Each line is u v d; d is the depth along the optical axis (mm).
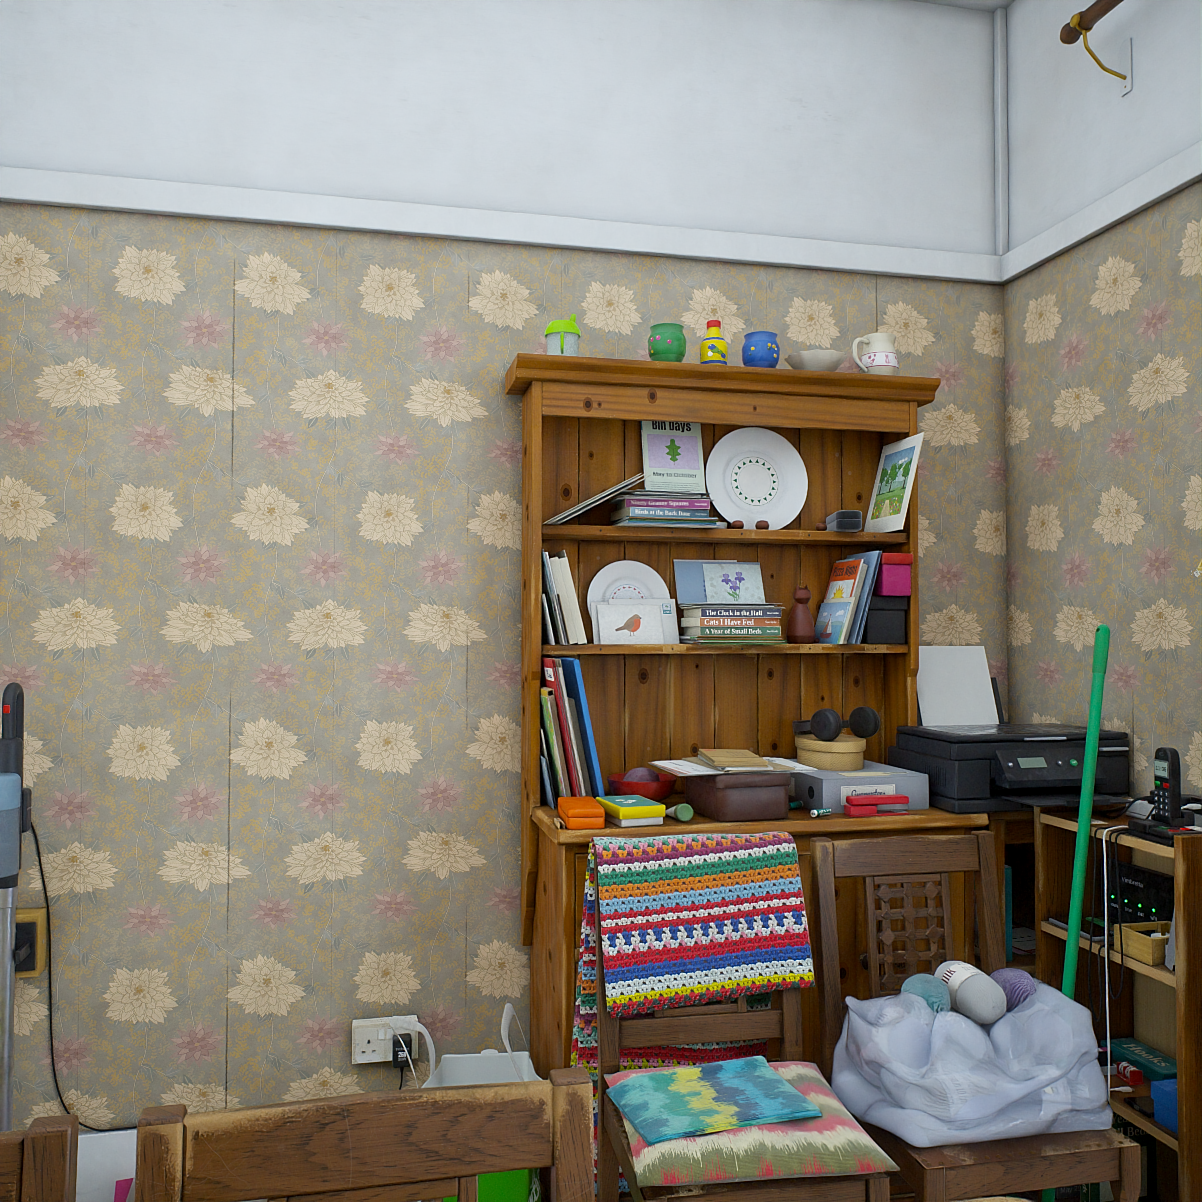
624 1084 1823
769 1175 1578
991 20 2852
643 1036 1959
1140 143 2348
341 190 2456
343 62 2464
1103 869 2277
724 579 2576
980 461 2809
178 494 2358
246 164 2410
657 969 1973
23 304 2297
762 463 2617
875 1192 1632
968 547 2795
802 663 2639
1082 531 2525
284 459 2411
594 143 2595
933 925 2109
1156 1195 2174
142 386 2347
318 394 2431
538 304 2552
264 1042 2370
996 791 2381
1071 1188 2245
